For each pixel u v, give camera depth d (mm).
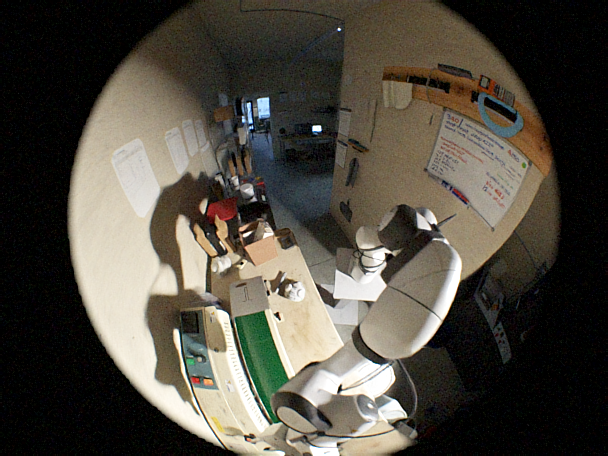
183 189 638
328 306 1401
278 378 313
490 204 378
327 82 3035
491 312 435
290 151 3734
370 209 1460
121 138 125
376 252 565
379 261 619
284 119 3441
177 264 451
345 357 194
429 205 805
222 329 337
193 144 784
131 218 219
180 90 446
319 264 1799
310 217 2410
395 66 569
